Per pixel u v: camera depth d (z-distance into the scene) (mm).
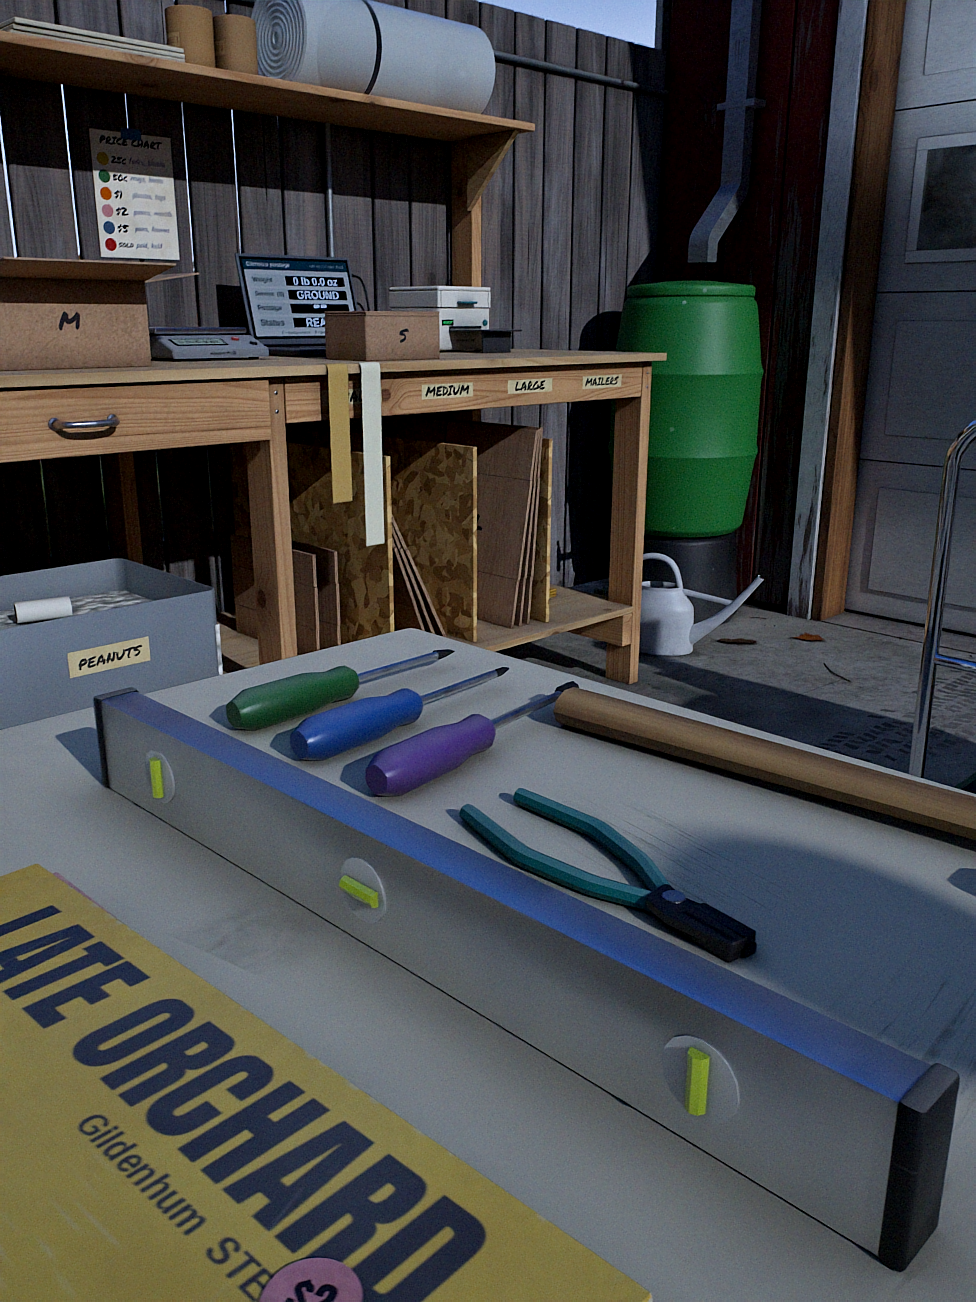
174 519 2786
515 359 2446
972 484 3423
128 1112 318
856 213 3345
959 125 3238
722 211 3501
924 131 3312
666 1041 339
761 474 3785
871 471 3653
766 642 3467
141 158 2529
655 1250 303
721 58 3560
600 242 3675
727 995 329
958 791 597
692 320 3345
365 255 3020
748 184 3561
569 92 3424
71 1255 270
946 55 3220
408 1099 361
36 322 1846
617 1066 357
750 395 3465
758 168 3546
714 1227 311
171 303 2658
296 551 2482
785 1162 316
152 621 2089
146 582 2390
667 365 3386
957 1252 302
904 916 472
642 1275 295
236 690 758
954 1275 295
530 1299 258
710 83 3606
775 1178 320
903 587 3649
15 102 2321
